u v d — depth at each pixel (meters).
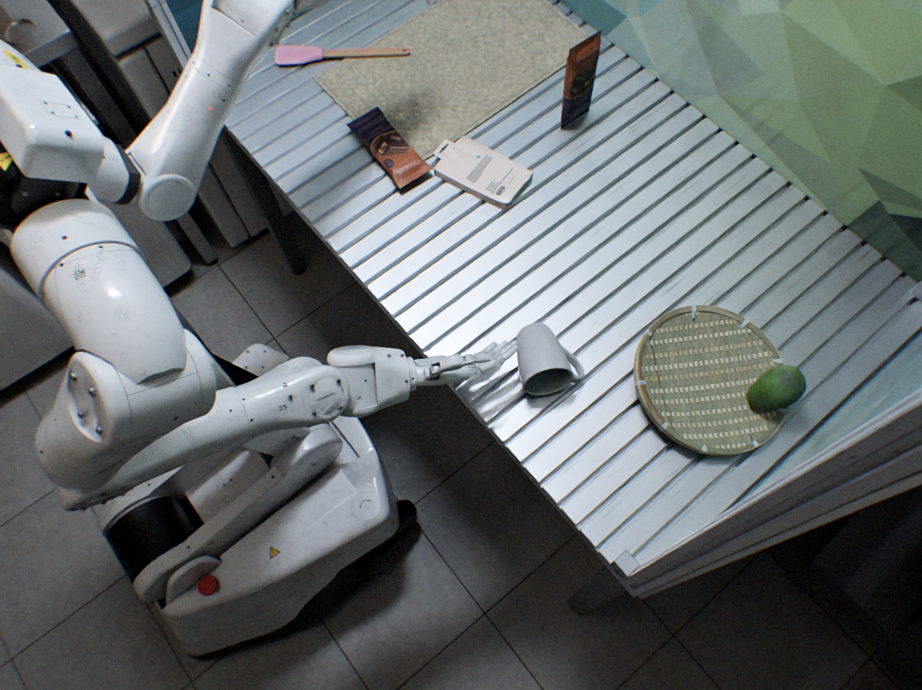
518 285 1.262
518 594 1.782
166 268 2.032
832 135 1.193
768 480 0.999
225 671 1.732
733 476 1.109
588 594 1.436
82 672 1.742
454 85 1.454
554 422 1.155
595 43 1.253
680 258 1.274
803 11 1.097
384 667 1.723
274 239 2.033
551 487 1.111
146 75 1.560
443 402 2.000
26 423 2.016
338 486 1.527
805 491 0.476
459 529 1.853
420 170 1.349
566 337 1.217
